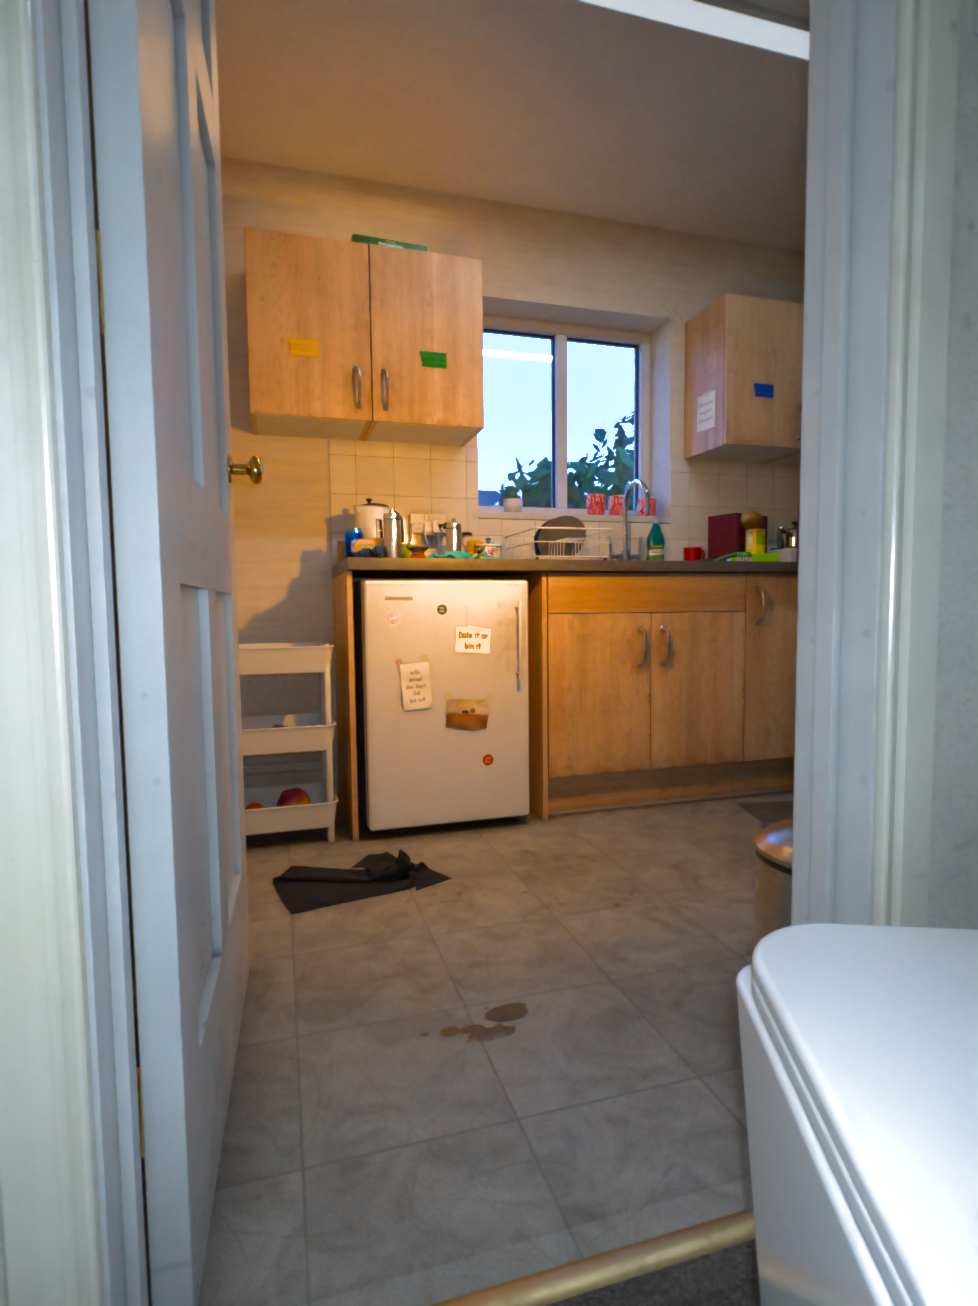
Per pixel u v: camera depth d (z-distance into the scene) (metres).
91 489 0.585
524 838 2.276
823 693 0.831
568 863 2.050
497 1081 1.110
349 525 2.756
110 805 0.605
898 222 0.732
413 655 2.253
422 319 2.487
